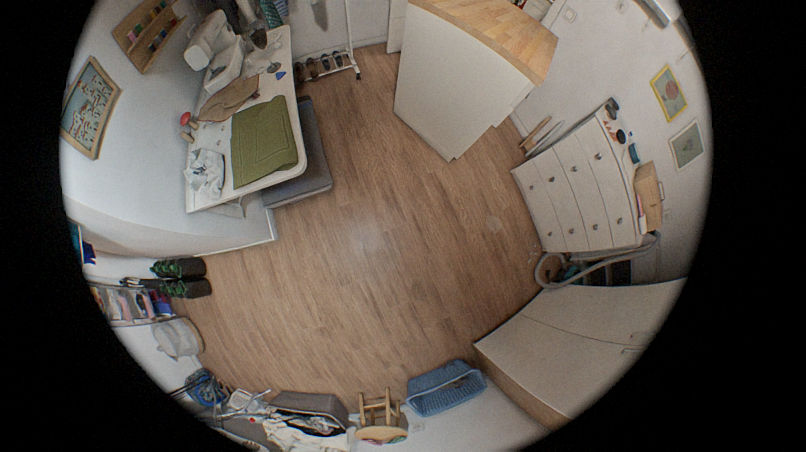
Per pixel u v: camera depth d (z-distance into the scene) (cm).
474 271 102.1
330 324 83.9
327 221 113.0
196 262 77.3
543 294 80.3
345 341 78.8
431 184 126.4
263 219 97.3
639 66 26.7
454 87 84.0
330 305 90.0
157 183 28.7
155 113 30.9
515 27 61.8
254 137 50.8
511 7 75.6
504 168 133.6
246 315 76.1
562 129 103.0
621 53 36.6
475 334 80.8
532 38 60.0
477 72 68.2
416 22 72.7
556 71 92.0
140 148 22.9
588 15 47.0
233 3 61.3
